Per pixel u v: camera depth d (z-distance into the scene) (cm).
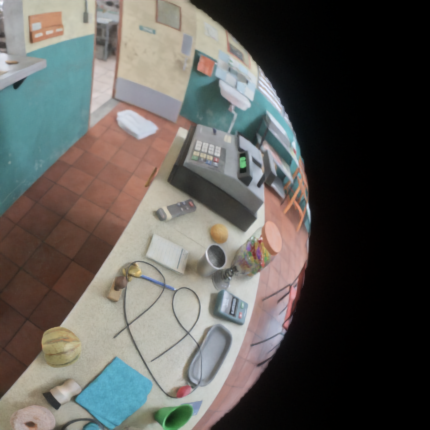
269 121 144.5
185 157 73.4
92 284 61.3
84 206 188.8
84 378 48.1
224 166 63.0
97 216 183.5
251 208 59.8
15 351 131.7
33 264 163.5
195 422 34.2
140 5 149.9
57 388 43.8
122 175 206.5
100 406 43.0
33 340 135.6
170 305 56.8
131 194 194.8
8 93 122.9
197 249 65.4
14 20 95.7
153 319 55.2
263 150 173.6
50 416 40.5
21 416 37.8
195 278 60.4
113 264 64.2
